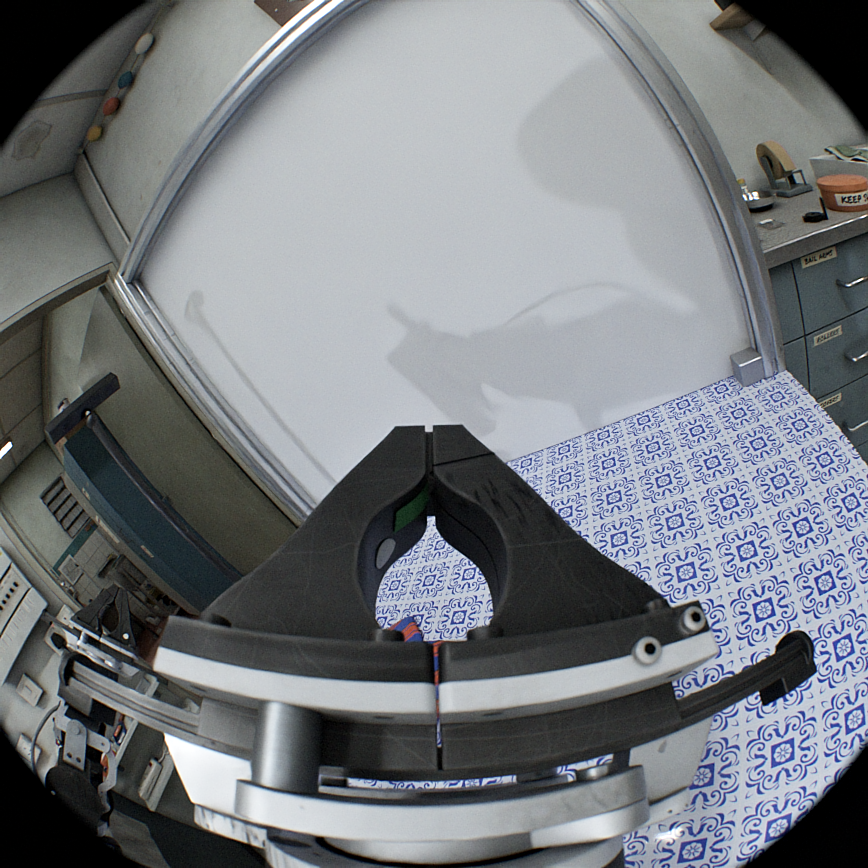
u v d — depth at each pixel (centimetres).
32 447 278.7
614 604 5.6
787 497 24.9
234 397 68.0
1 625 39.9
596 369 47.9
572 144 31.7
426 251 44.2
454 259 44.0
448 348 51.7
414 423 60.9
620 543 35.8
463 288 46.1
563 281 42.3
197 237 48.4
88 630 22.8
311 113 34.4
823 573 17.3
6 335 67.7
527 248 41.0
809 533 20.8
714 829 8.5
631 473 42.4
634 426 48.5
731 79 38.0
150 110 69.8
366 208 42.0
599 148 31.0
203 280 53.4
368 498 8.0
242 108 33.0
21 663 42.9
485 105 31.0
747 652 18.4
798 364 44.2
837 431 23.8
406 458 9.1
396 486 8.3
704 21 28.1
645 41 17.9
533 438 57.1
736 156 52.5
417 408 59.1
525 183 36.2
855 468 19.8
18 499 249.0
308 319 53.9
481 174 36.7
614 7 15.8
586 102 27.8
